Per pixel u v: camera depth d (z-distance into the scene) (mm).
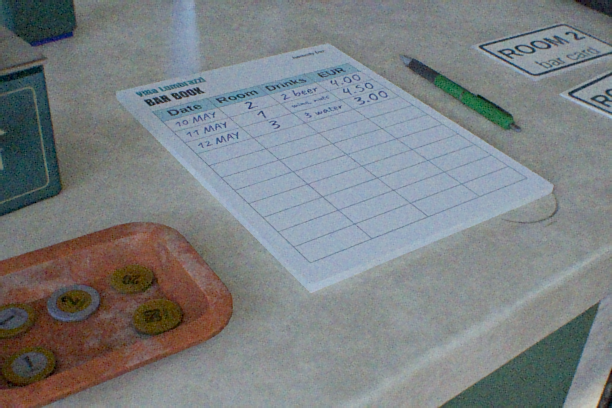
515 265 454
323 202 482
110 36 674
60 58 634
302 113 571
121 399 357
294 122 560
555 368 589
